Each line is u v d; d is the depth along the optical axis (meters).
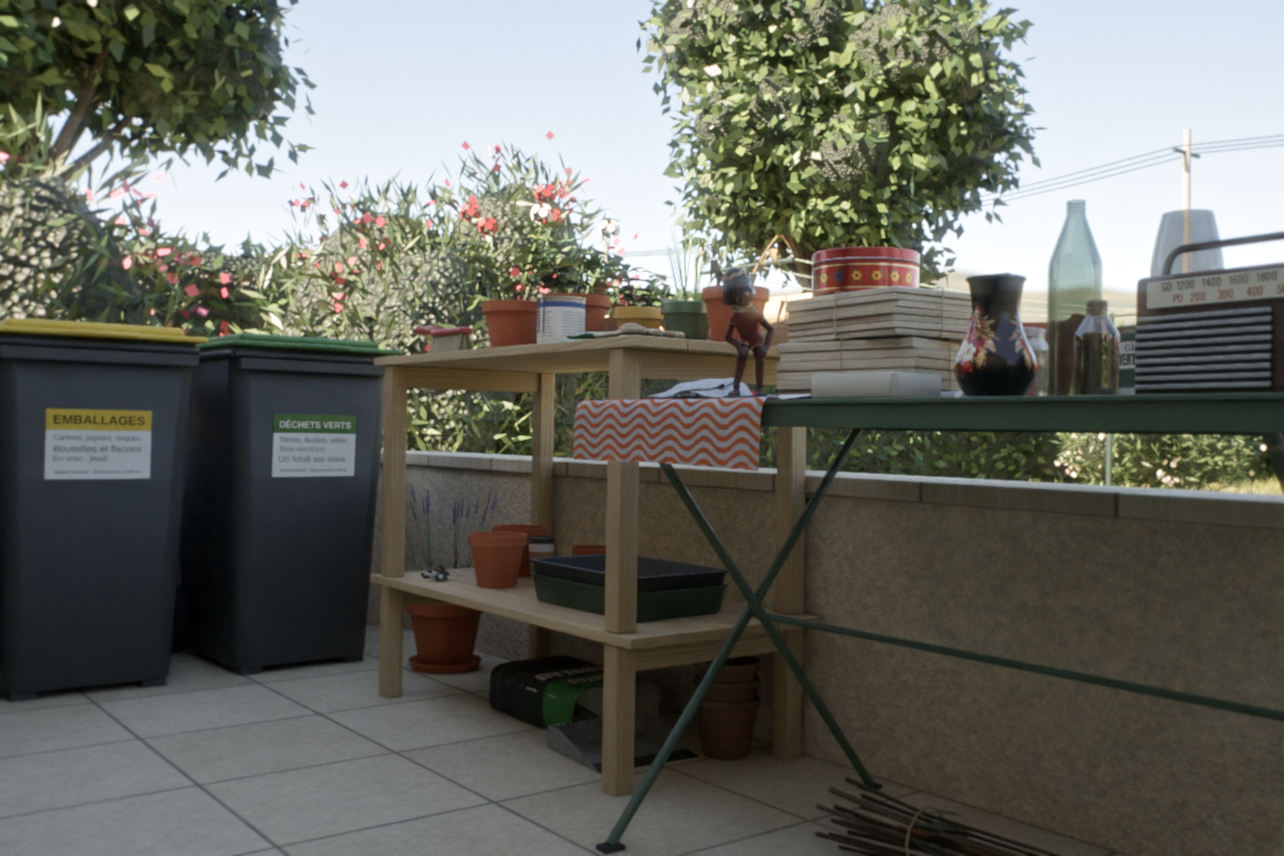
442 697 2.960
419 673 3.243
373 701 2.904
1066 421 1.232
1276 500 1.751
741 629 2.066
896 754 2.298
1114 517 1.946
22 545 2.815
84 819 2.007
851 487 2.381
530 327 3.047
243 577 3.156
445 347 2.773
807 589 2.494
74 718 2.687
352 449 3.331
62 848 1.869
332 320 6.676
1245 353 1.228
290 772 2.299
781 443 2.472
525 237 7.082
